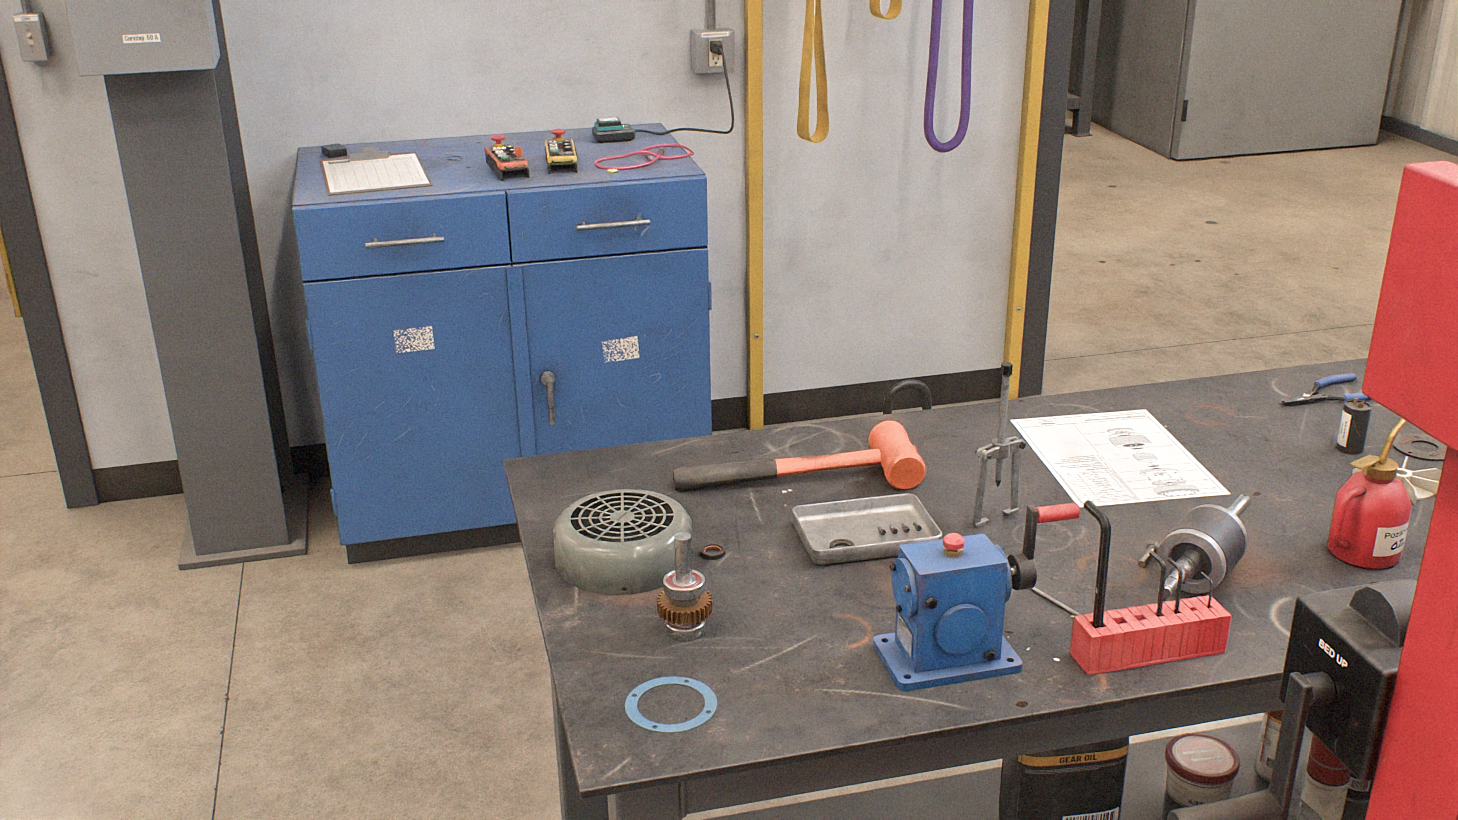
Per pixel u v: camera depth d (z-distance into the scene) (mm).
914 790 2425
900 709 1513
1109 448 2071
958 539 1528
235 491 3473
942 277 4163
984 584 1530
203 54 2919
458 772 2789
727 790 1496
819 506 1879
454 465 3415
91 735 2906
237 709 2981
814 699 1531
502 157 3251
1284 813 1121
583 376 3404
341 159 3429
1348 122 6981
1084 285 5284
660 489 1970
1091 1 7027
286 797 2727
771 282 4036
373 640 3208
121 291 3607
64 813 2692
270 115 3524
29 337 3582
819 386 4209
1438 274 888
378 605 3340
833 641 1630
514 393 3378
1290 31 6703
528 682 3058
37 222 3485
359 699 3008
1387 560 1755
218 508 3480
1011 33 3911
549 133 3657
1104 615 1583
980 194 4085
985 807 2385
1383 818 1057
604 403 3446
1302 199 6259
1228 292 5201
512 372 3355
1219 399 2224
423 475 3406
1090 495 1941
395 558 3535
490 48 3588
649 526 1876
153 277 3220
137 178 3126
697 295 3392
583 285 3311
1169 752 2381
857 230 4036
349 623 3272
